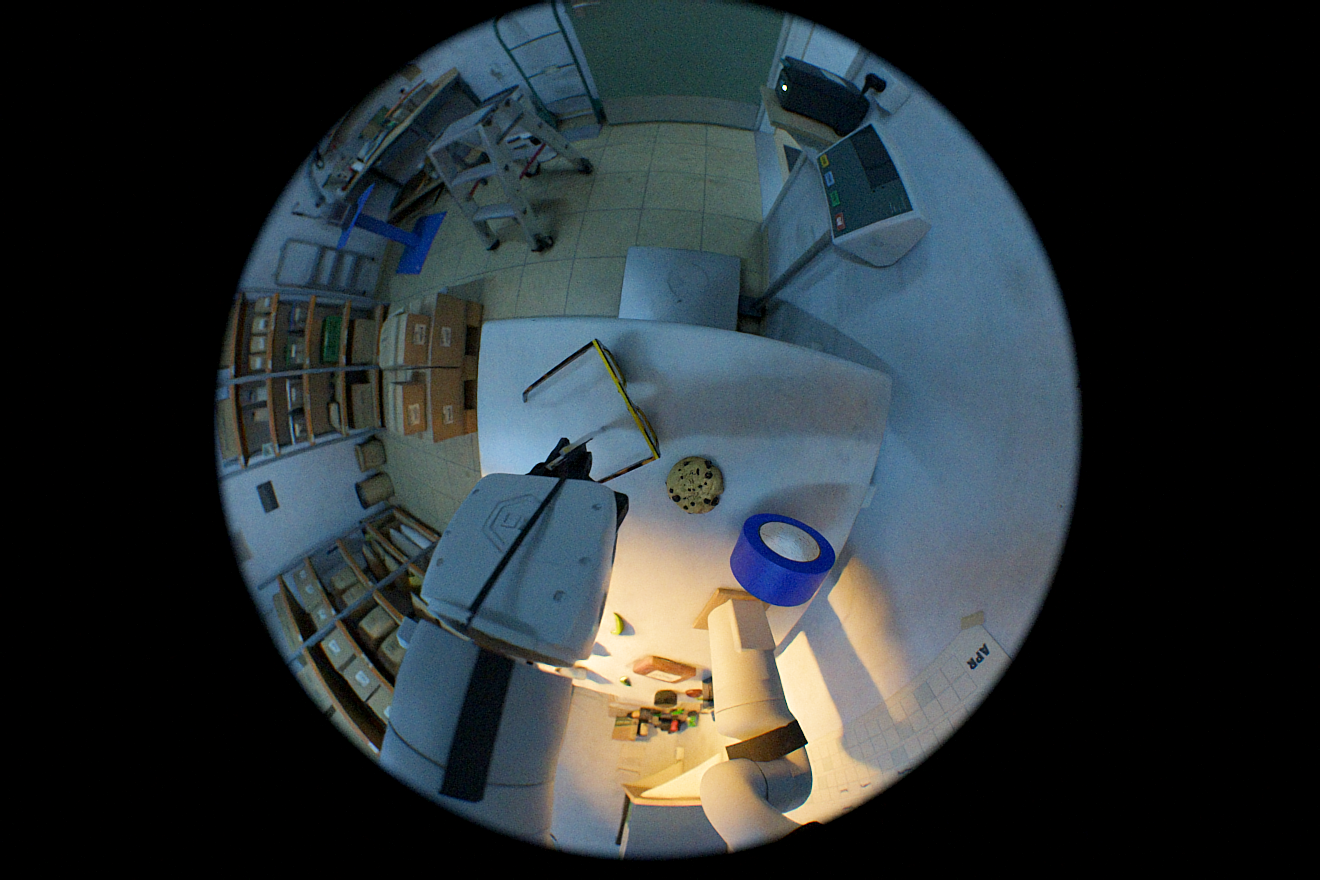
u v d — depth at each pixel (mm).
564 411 279
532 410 284
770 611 307
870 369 226
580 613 73
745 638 219
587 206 953
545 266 1044
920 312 184
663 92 480
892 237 151
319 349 675
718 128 724
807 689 217
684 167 844
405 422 757
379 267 1071
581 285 1048
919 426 205
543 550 93
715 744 326
